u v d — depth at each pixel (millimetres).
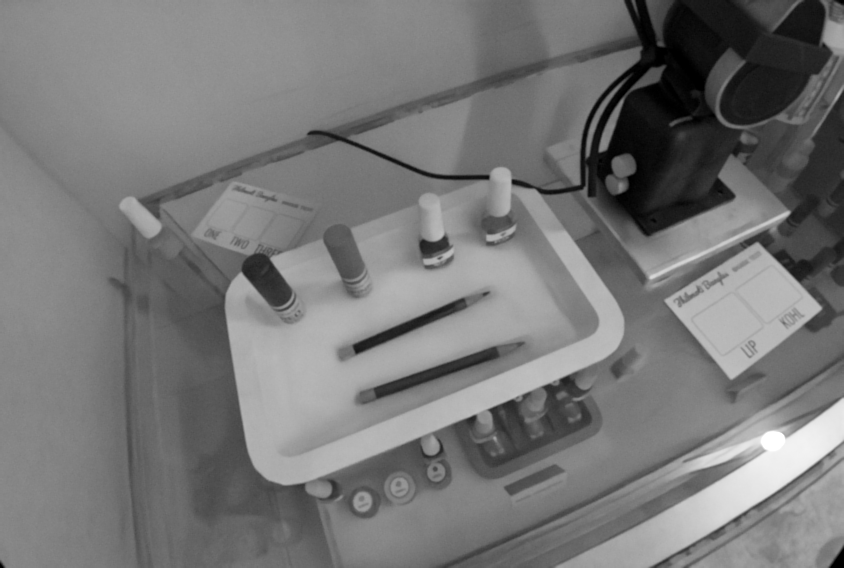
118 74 326
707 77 234
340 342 317
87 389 326
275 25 345
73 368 318
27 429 250
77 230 386
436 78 444
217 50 343
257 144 431
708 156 283
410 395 291
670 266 306
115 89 334
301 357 314
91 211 416
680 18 249
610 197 344
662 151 274
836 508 933
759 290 302
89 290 375
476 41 425
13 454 230
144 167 402
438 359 302
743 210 324
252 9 328
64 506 254
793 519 949
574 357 273
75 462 282
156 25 309
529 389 265
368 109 446
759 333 286
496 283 328
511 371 272
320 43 372
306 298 339
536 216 332
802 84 218
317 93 410
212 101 377
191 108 375
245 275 268
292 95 402
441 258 329
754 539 946
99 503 288
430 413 264
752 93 222
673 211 326
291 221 384
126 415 364
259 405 278
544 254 327
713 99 231
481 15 403
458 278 334
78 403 309
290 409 293
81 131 349
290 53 369
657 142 275
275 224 385
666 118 266
